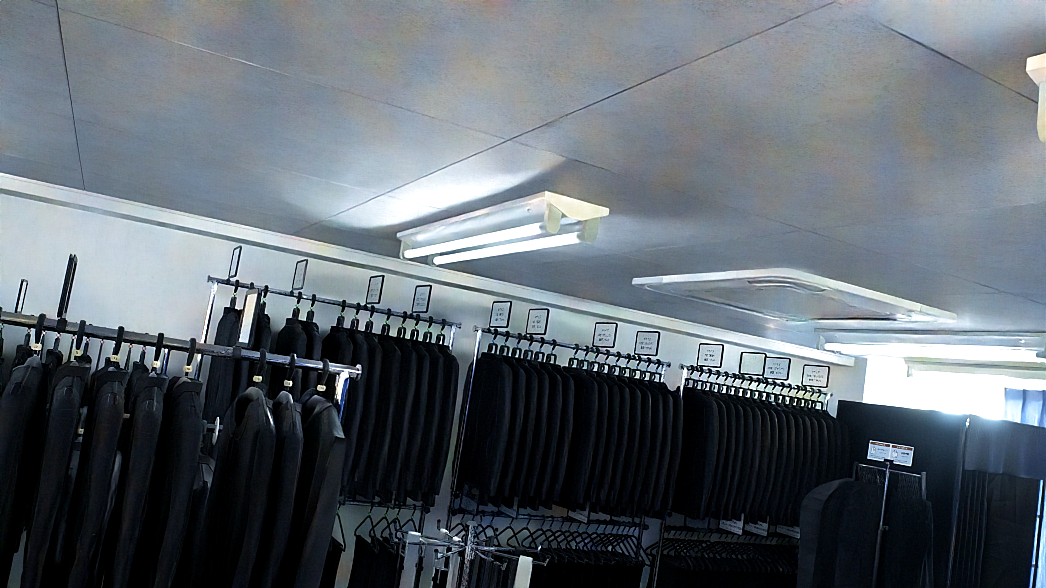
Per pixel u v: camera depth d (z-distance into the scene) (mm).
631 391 4691
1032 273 2392
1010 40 1076
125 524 1529
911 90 1286
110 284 3983
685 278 3395
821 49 1199
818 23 1123
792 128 1542
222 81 1802
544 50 1368
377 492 4145
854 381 5871
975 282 2650
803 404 5981
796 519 5200
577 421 4586
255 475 1681
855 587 4698
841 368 5997
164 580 1551
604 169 2032
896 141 1518
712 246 2759
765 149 1687
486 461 4315
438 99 1702
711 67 1328
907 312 3273
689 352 5530
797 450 5137
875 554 4729
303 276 3890
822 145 1607
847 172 1748
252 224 3965
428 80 1598
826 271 2873
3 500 1472
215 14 1427
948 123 1392
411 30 1370
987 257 2289
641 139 1753
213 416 3688
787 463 5097
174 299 4113
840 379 5986
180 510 1574
